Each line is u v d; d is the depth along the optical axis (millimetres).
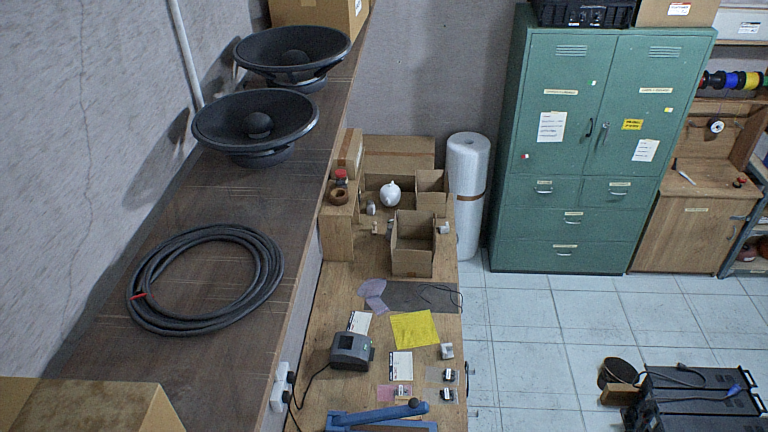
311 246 2620
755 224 3562
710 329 3484
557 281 3884
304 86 1383
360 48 1691
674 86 2894
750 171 3776
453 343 2431
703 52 2757
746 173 3790
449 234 3058
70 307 788
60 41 749
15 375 676
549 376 3232
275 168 1126
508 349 3405
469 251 4024
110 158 885
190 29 1180
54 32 735
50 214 739
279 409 1941
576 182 3366
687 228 3559
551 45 2799
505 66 3401
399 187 3417
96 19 832
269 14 1792
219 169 1128
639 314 3609
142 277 840
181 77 1143
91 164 832
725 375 2666
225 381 702
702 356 3313
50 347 744
